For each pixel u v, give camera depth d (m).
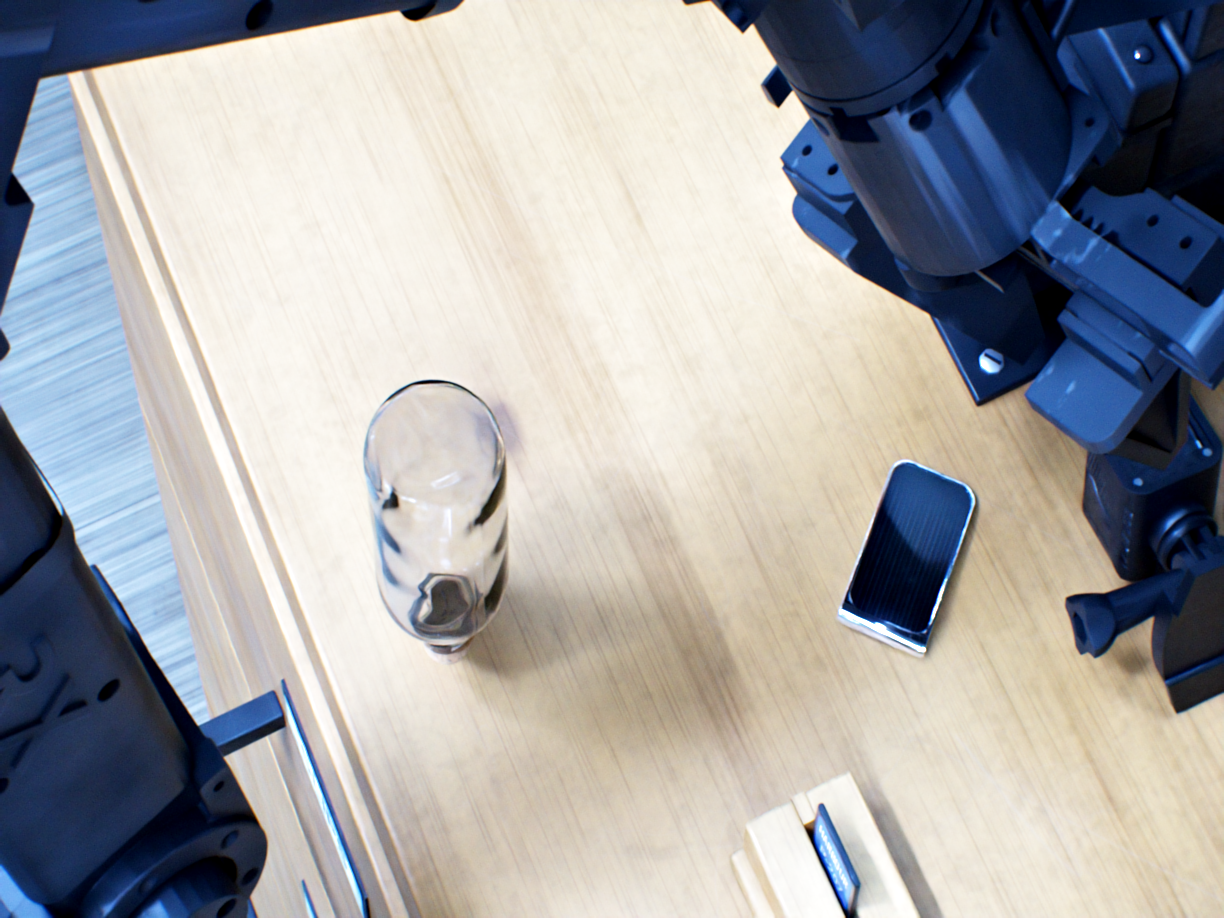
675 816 0.814
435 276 0.893
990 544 0.855
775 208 0.906
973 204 0.692
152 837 0.664
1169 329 0.674
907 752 0.824
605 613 0.842
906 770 0.822
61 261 1.964
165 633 1.841
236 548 0.928
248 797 1.270
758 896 0.798
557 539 0.853
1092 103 0.712
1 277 0.450
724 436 0.869
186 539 1.126
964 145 0.679
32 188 1.990
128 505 1.882
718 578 0.848
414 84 0.925
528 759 0.821
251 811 0.684
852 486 0.863
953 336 0.882
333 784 0.871
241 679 1.087
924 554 0.848
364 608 0.841
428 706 0.828
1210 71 0.829
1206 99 0.841
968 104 0.672
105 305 1.950
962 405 0.876
